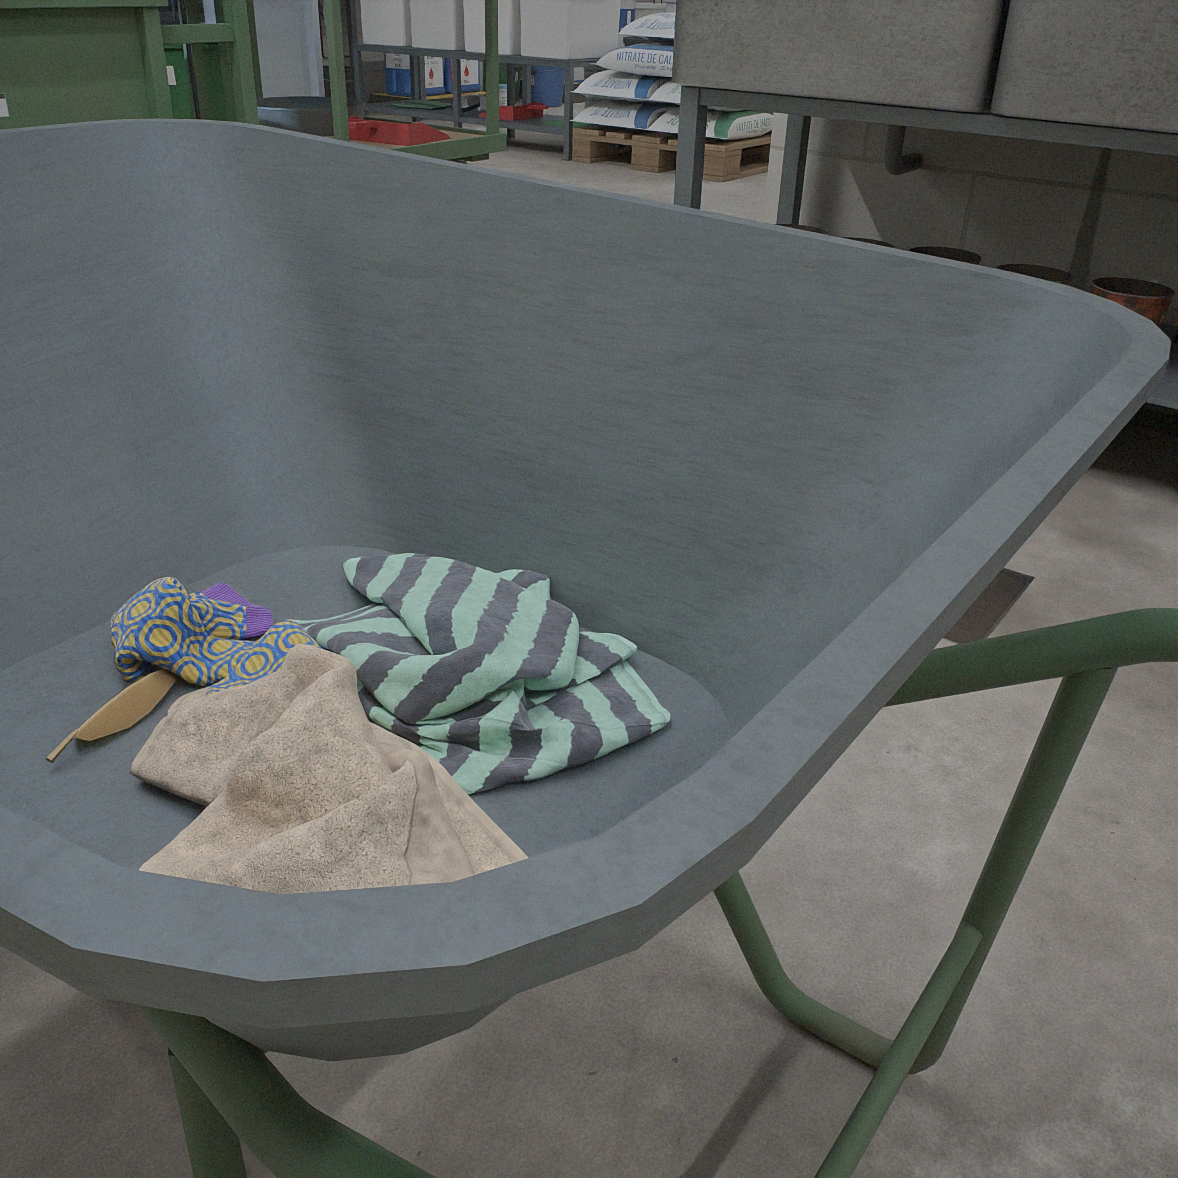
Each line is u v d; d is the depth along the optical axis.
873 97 1.835
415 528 0.879
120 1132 0.821
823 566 0.686
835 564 0.679
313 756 0.566
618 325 0.773
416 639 0.729
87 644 0.759
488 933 0.196
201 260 0.938
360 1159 0.407
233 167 0.959
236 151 0.961
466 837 0.596
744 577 0.727
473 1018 0.443
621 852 0.216
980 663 0.644
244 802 0.569
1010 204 2.312
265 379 0.922
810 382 0.701
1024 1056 0.903
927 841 1.128
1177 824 1.160
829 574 0.681
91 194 0.908
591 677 0.731
